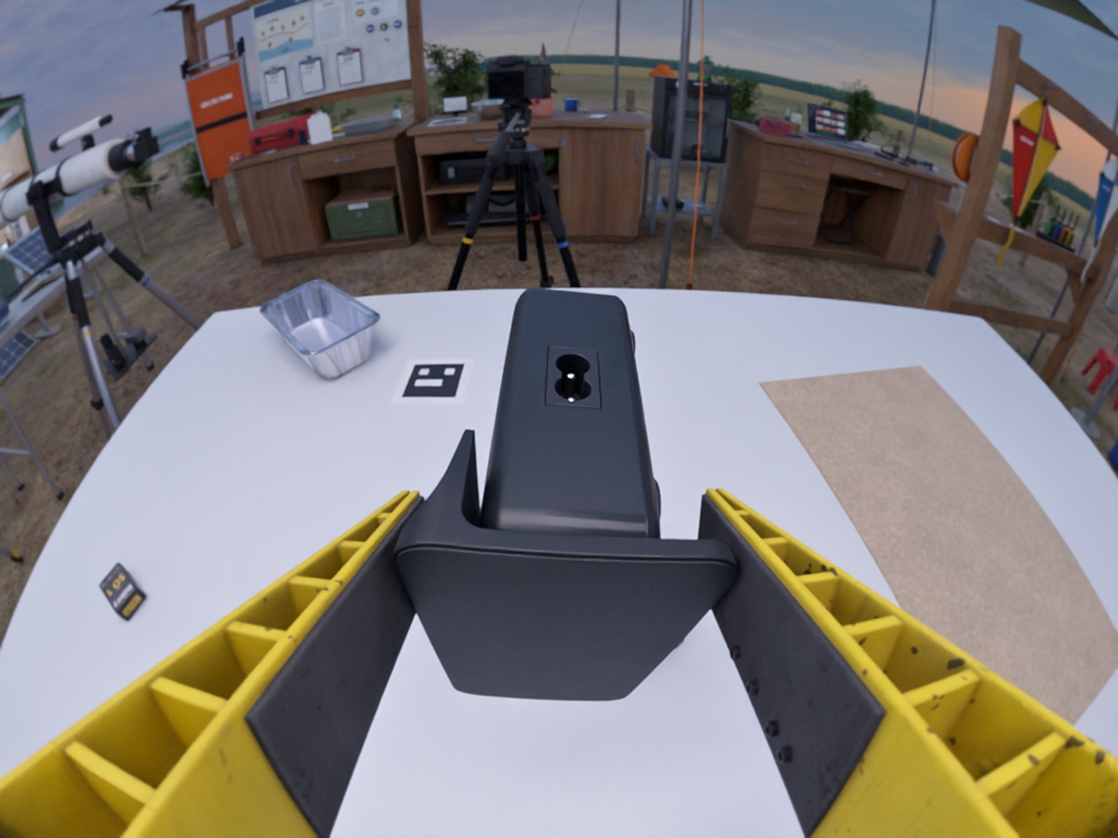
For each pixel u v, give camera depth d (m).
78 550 0.340
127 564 0.342
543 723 0.283
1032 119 0.919
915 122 2.599
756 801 0.231
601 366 0.112
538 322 0.123
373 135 2.262
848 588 0.056
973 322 0.740
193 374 0.587
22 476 1.285
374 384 0.561
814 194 2.507
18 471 1.303
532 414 0.099
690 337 0.640
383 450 0.478
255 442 0.482
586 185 2.551
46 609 0.275
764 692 0.059
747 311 0.702
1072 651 0.247
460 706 0.290
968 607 0.315
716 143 2.667
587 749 0.269
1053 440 0.479
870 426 0.502
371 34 2.239
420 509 0.072
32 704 0.192
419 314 0.687
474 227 1.108
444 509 0.072
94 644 0.268
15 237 2.376
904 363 0.611
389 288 2.400
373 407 0.529
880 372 0.586
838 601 0.058
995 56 0.842
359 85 2.471
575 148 2.400
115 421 0.926
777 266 2.679
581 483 0.087
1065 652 0.249
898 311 0.740
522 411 0.099
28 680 0.208
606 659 0.105
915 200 2.447
